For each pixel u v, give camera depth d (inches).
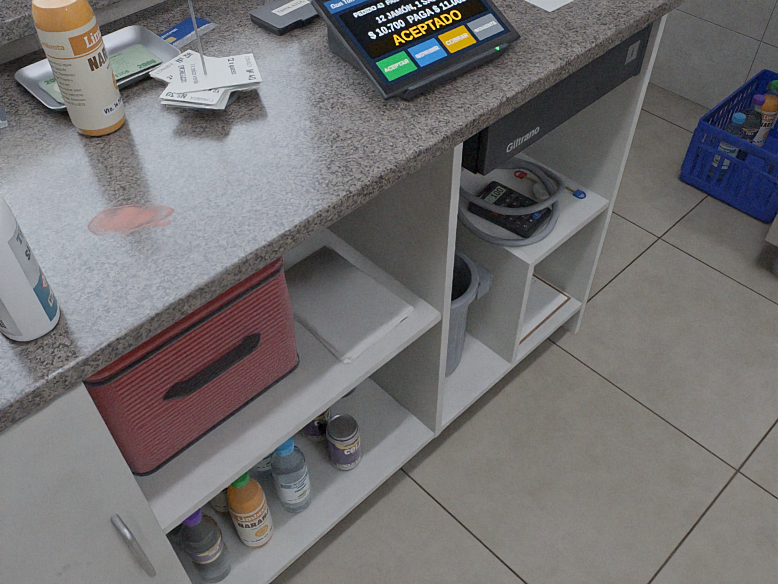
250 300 39.17
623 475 62.77
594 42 42.49
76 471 30.50
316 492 56.89
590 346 72.23
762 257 80.37
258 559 53.36
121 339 28.18
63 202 33.27
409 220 46.25
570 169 61.94
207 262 30.60
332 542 58.99
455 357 62.37
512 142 42.57
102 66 34.49
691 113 98.98
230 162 35.16
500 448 64.63
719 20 92.22
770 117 88.58
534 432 65.70
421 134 36.55
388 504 61.15
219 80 37.85
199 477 41.27
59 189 33.90
